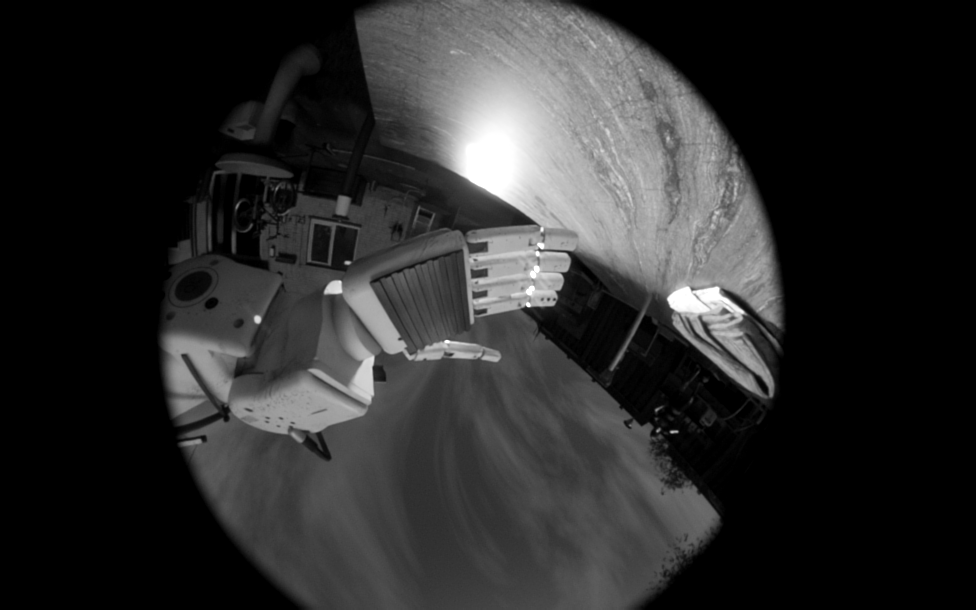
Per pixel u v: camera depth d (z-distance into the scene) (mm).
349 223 3129
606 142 54
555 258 119
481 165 157
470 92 58
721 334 71
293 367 60
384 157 1519
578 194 128
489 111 72
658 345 1643
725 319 60
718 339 79
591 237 209
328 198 2266
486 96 59
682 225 61
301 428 83
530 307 5012
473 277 123
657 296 224
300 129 662
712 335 87
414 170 1848
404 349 138
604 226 155
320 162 1657
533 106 56
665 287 168
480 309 152
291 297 96
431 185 2379
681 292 131
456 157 154
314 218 2655
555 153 90
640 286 251
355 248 3559
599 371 2984
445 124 97
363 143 606
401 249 92
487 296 140
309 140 914
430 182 2235
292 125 442
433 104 73
